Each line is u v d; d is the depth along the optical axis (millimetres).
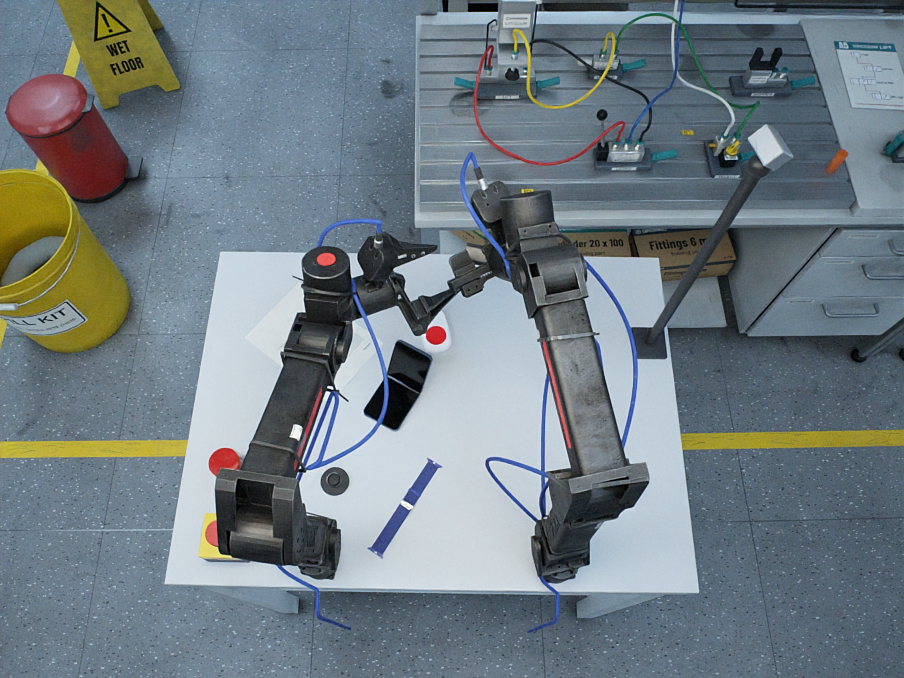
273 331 1299
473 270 948
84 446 2096
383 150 2552
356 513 1163
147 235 2402
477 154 1470
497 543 1144
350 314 959
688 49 1596
